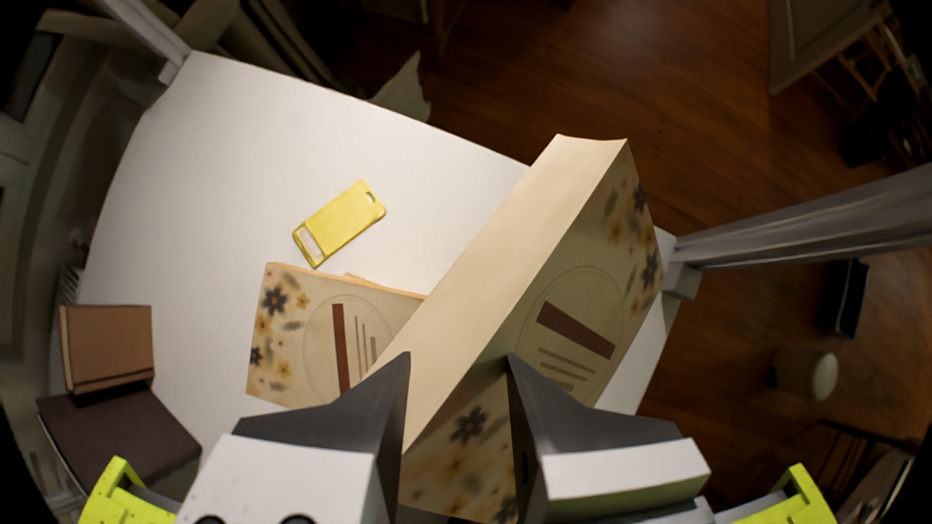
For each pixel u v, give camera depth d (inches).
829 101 58.28
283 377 10.26
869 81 55.66
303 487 2.42
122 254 18.39
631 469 2.64
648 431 3.13
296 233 18.62
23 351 17.11
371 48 56.98
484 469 5.56
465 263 6.23
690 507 2.55
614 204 6.32
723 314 53.63
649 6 58.77
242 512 2.09
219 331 18.11
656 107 56.64
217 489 2.22
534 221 6.15
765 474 50.89
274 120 19.22
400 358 4.96
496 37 57.37
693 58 57.84
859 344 53.23
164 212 18.67
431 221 18.78
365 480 2.56
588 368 7.00
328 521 2.18
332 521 2.18
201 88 19.43
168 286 18.27
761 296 53.96
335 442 2.99
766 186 55.78
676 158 55.86
